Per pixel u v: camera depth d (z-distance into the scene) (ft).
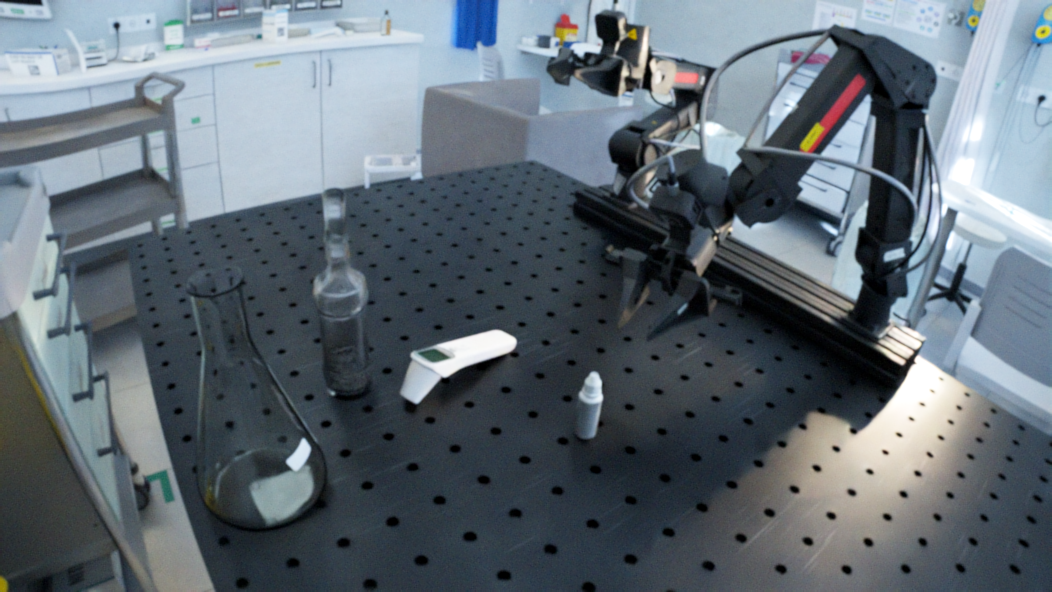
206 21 8.571
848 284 7.365
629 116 8.169
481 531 1.674
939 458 2.038
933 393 2.460
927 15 8.953
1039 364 4.098
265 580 1.408
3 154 4.209
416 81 9.960
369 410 2.114
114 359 5.878
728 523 1.759
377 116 9.828
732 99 13.302
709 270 3.195
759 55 12.344
